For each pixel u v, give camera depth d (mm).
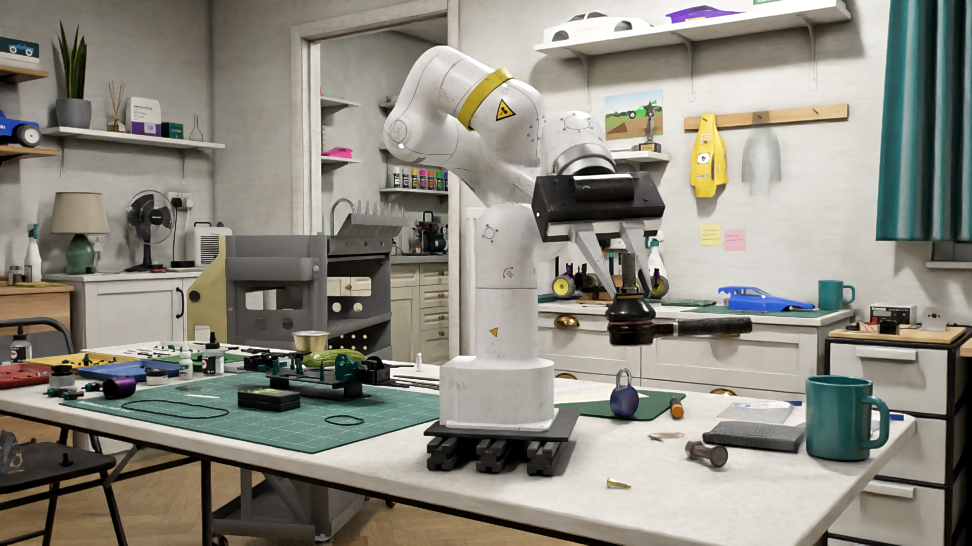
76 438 3802
